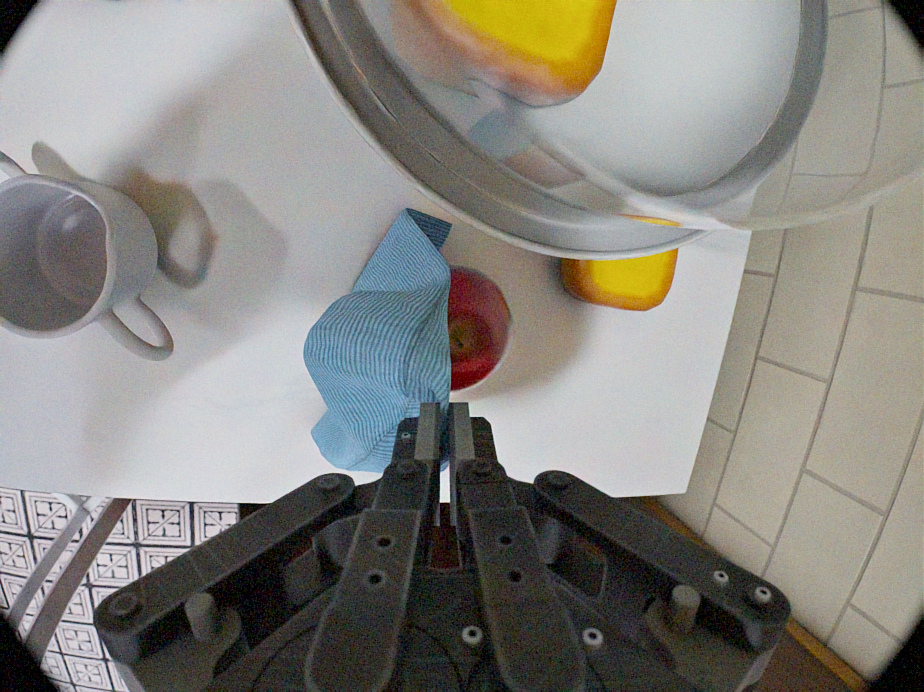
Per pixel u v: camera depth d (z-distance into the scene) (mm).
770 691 264
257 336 283
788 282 384
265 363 288
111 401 268
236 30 242
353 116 165
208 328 275
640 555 89
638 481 393
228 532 93
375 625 66
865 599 286
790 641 311
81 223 238
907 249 288
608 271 308
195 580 80
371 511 94
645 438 384
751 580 81
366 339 159
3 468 255
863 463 308
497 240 311
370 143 170
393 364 155
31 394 253
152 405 275
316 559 112
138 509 1156
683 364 377
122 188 245
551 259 325
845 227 336
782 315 388
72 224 236
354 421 184
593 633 72
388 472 116
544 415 352
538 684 57
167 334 241
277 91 256
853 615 292
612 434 373
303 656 69
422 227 292
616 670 67
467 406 153
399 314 165
